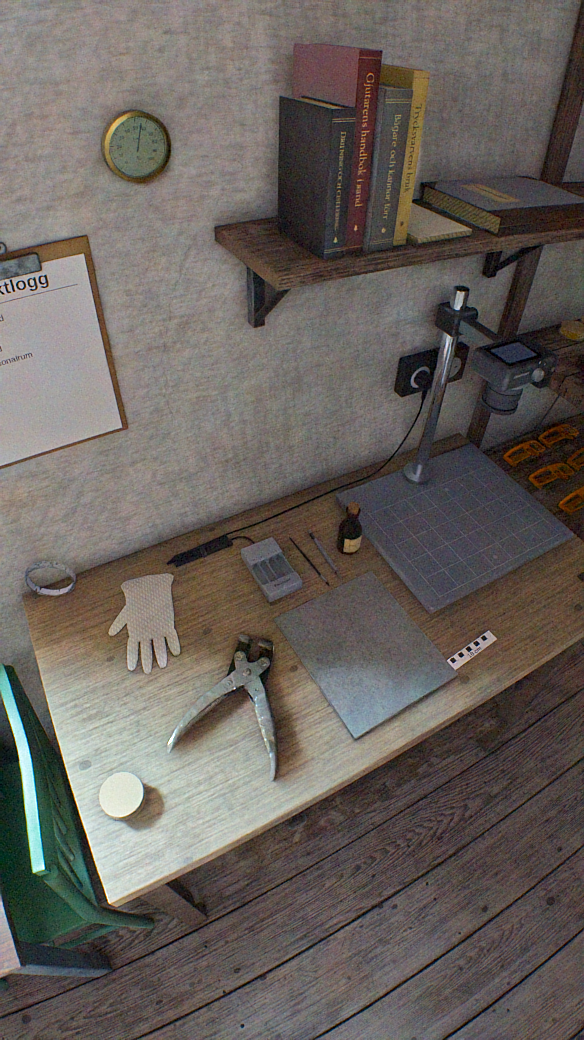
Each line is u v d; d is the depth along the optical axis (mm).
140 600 1004
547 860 1465
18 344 704
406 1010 1207
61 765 1247
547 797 1595
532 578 1072
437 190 810
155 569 1063
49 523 939
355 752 827
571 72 806
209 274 786
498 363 829
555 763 1671
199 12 542
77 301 708
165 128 601
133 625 967
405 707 875
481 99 790
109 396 830
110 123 577
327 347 994
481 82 769
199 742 831
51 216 625
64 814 1128
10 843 1074
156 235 708
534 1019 1176
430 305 1049
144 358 825
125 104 579
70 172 601
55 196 611
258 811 762
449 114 786
